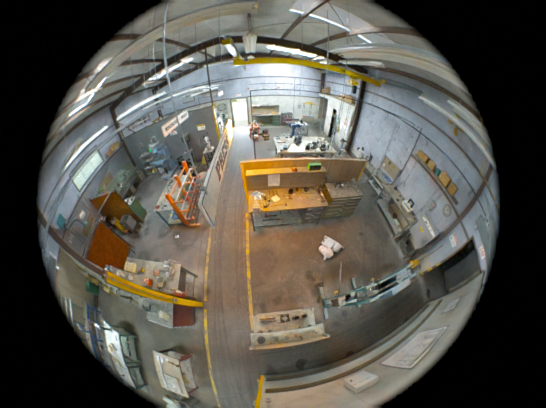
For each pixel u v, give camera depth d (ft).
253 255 11.402
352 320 7.272
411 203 10.441
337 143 23.654
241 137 26.214
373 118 13.778
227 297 9.098
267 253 11.505
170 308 5.724
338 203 11.725
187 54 8.222
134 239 11.802
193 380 3.380
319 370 4.373
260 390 2.873
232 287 9.637
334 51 3.102
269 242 12.157
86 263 1.358
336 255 11.068
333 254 10.576
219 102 25.499
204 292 9.215
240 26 5.603
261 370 5.186
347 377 2.566
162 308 5.603
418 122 6.985
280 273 10.378
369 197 15.366
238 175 18.149
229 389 3.562
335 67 8.765
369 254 10.759
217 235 12.615
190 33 4.580
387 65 5.860
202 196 2.145
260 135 26.515
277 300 8.999
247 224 13.374
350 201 11.535
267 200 11.301
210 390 3.118
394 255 10.241
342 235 12.282
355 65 10.223
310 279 9.930
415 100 6.002
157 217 13.927
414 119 7.357
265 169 10.475
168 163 18.317
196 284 9.585
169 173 18.845
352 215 13.711
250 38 5.307
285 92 25.234
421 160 7.605
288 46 9.296
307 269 10.482
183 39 5.198
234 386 3.874
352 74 8.926
